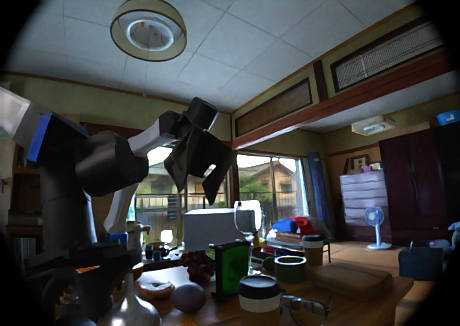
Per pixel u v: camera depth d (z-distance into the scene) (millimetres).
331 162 4960
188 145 383
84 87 2537
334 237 4391
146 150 637
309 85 2373
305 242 648
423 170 2948
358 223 3893
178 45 1427
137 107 2873
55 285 158
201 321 377
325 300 429
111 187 238
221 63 2352
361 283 413
